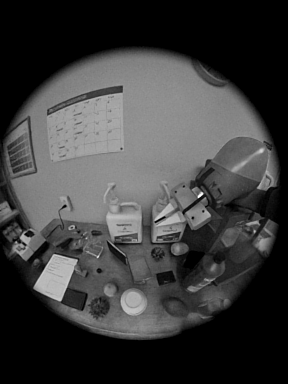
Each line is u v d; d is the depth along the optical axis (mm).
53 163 510
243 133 367
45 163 507
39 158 489
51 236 498
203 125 397
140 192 582
